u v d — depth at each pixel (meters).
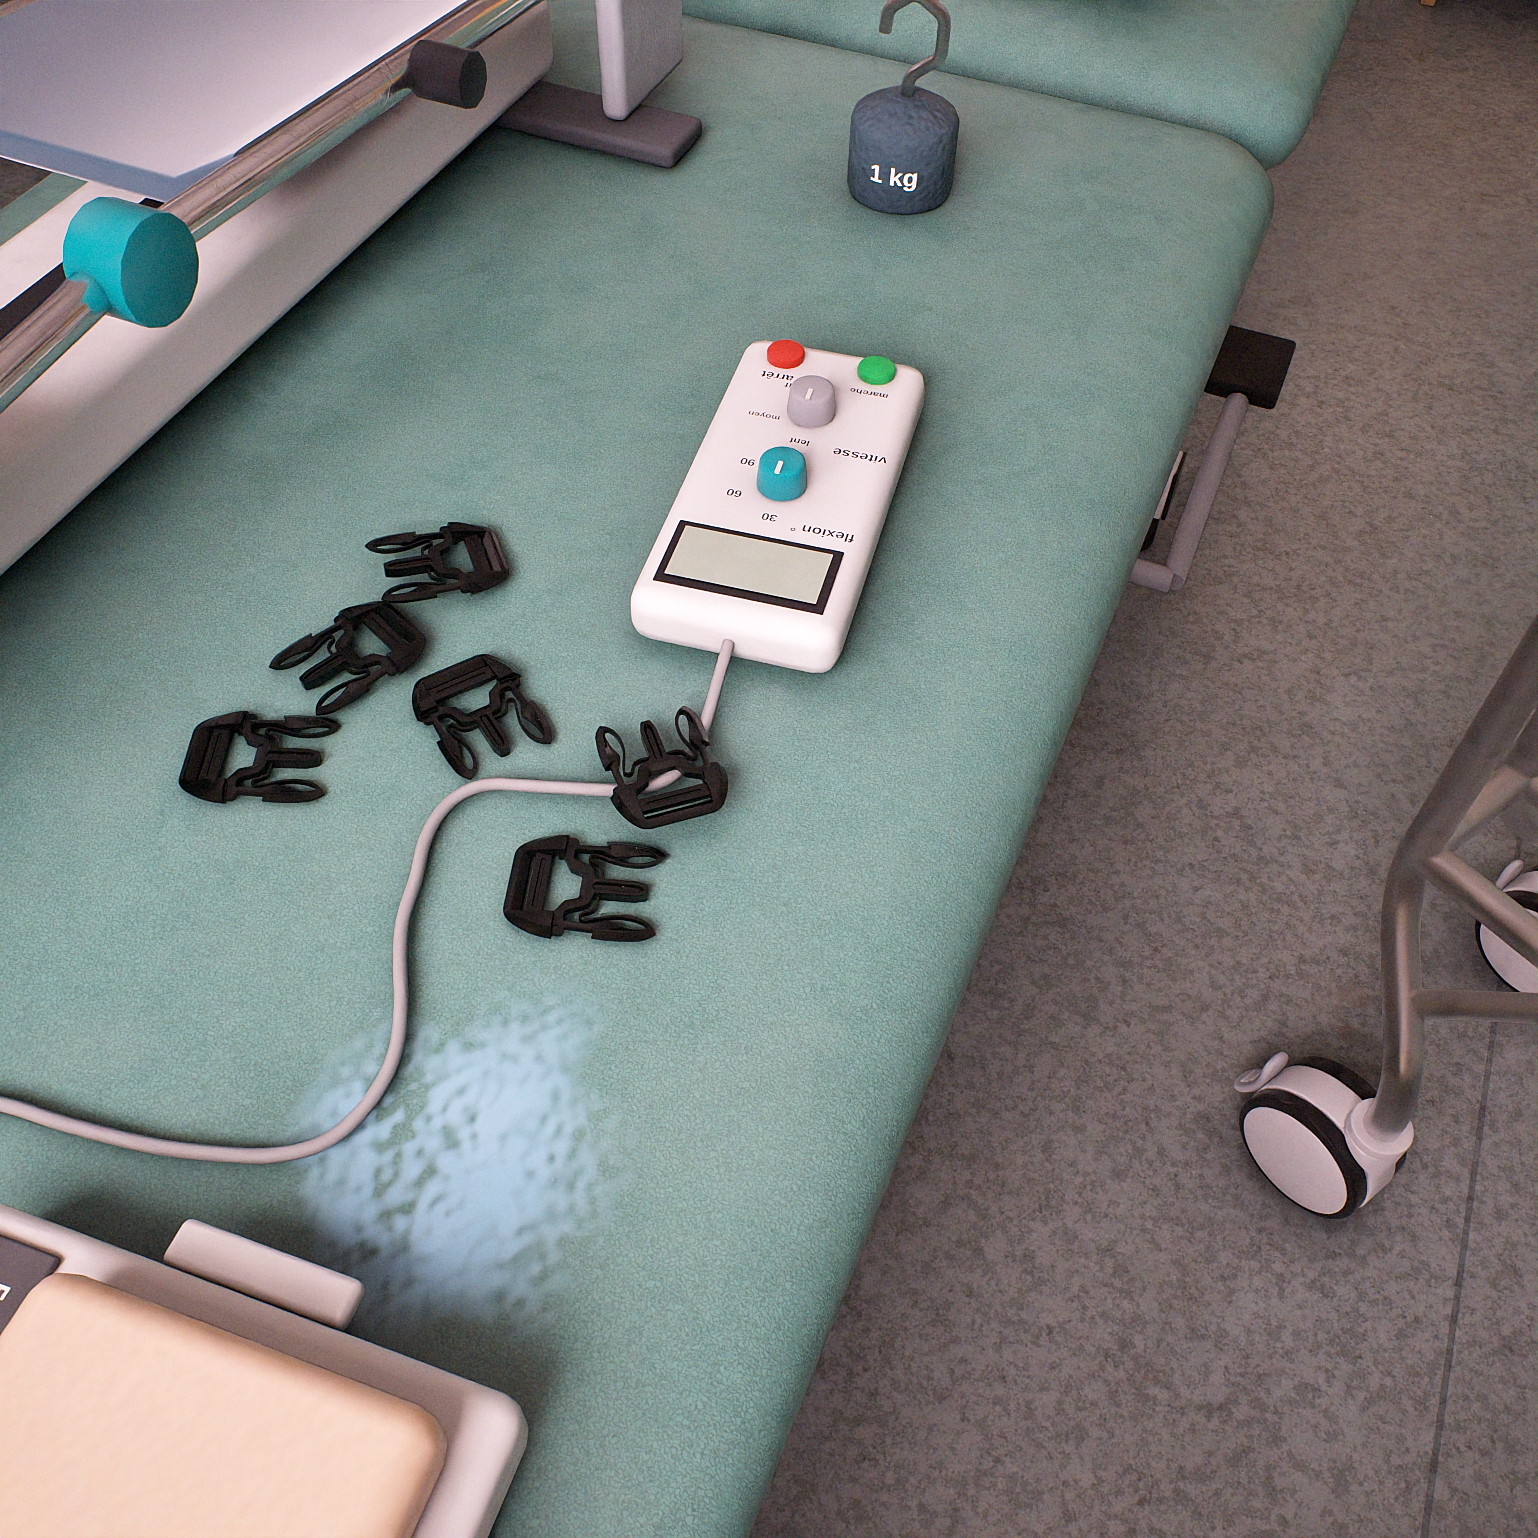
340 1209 0.468
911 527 0.673
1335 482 1.649
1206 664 1.472
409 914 0.531
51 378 0.628
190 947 0.527
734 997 0.524
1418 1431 1.025
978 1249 1.099
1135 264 0.814
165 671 0.609
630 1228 0.471
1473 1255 1.104
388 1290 0.454
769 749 0.592
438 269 0.790
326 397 0.722
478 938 0.532
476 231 0.814
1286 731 1.420
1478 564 1.571
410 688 0.606
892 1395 1.033
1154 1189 1.131
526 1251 0.464
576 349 0.750
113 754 0.581
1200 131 0.911
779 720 0.601
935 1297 1.076
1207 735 1.415
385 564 0.633
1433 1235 1.113
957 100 0.921
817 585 0.603
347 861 0.552
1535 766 1.027
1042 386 0.742
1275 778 1.384
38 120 0.672
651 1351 0.449
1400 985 1.009
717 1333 0.455
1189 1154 1.149
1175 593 1.534
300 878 0.547
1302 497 1.632
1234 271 0.841
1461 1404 1.037
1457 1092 1.187
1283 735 1.417
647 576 0.608
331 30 0.753
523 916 0.532
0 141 0.667
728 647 0.601
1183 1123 1.165
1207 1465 1.009
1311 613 1.520
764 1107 0.499
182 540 0.658
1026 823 0.606
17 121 0.671
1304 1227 1.114
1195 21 0.991
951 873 0.568
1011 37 0.986
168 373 0.672
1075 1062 1.196
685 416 0.717
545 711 0.600
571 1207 0.474
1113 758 1.395
